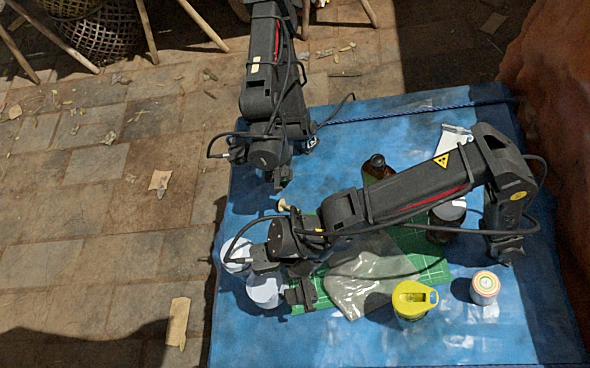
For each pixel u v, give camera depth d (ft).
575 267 3.191
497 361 2.843
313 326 3.200
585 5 2.883
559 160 3.466
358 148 3.896
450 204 2.909
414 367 2.892
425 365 2.918
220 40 8.704
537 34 3.434
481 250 3.218
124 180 7.765
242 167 4.063
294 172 3.913
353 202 2.181
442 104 3.941
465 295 3.085
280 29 3.029
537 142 3.797
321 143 4.010
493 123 3.731
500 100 3.795
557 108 3.327
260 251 2.451
